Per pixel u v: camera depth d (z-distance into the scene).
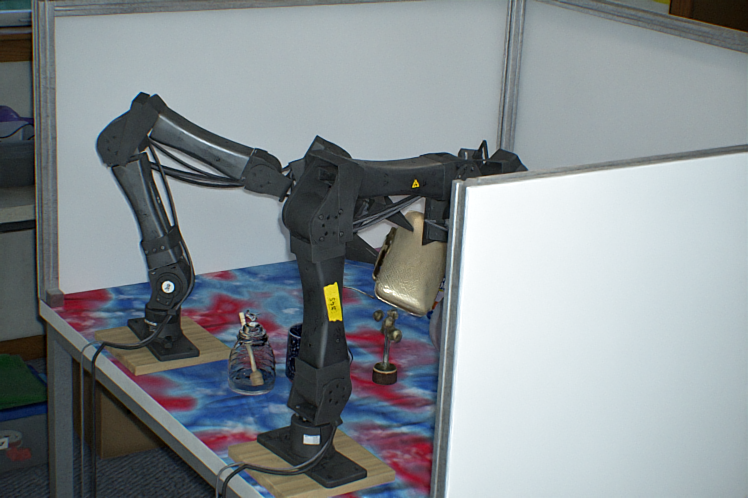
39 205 2.780
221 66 2.914
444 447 1.705
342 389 2.158
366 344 2.705
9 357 3.974
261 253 3.093
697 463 1.941
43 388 3.844
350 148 3.137
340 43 3.047
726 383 1.925
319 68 3.038
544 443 1.774
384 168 2.103
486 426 1.713
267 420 2.370
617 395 1.819
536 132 3.268
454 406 1.677
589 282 1.736
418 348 2.699
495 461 1.738
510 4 3.242
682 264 1.813
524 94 3.287
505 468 1.750
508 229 1.643
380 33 3.093
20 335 4.493
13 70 4.237
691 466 1.936
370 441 2.316
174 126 2.474
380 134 3.169
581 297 1.736
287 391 2.484
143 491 3.753
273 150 3.035
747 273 1.884
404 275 2.529
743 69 2.728
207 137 2.489
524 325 1.699
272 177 2.488
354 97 3.105
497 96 3.312
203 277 3.009
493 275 1.651
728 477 1.984
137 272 2.947
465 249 1.619
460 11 3.188
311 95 3.046
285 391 2.484
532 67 3.251
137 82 2.826
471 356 1.669
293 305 2.880
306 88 3.035
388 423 2.383
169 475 3.844
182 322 2.714
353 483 2.146
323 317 2.110
